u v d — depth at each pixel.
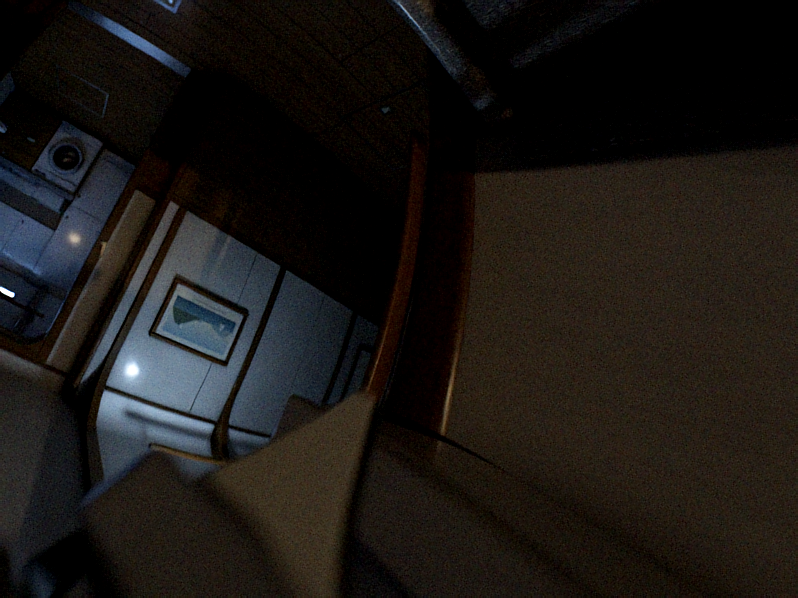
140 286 1.257
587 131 0.212
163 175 1.505
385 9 0.788
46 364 1.225
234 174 1.473
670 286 0.167
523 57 0.225
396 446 0.080
